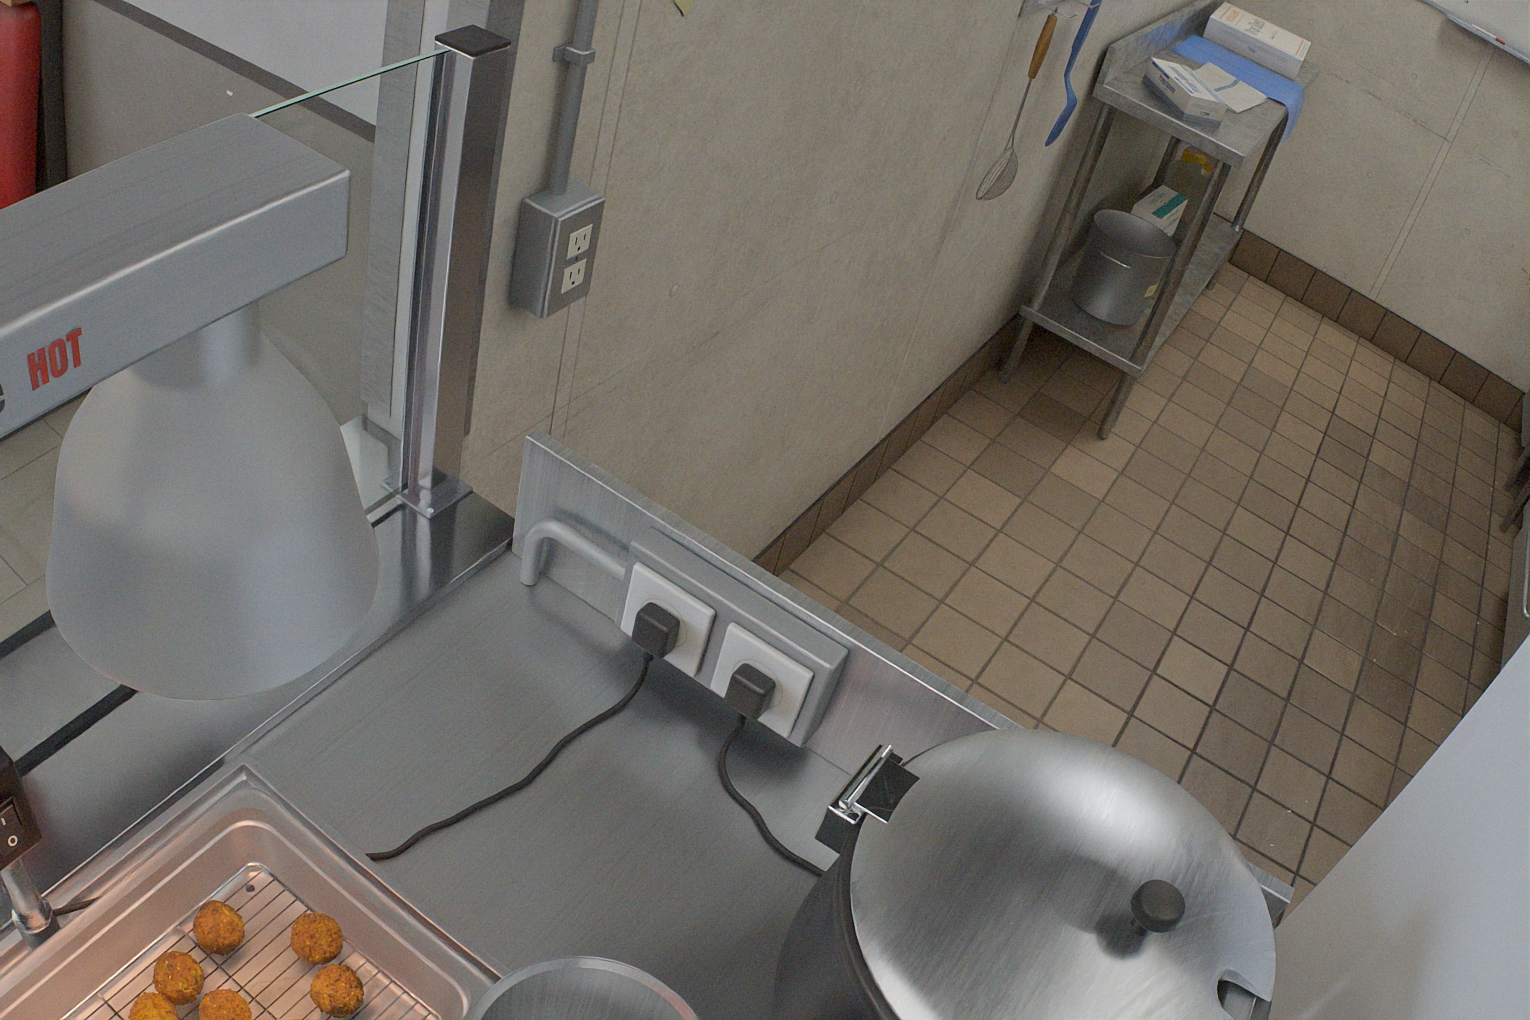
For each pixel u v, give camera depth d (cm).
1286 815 244.1
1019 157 264.6
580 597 122.8
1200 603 290.7
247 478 48.0
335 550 52.9
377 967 85.7
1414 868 94.9
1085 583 286.5
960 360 312.7
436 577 118.6
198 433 46.6
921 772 82.1
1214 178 282.4
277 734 102.4
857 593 267.5
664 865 102.3
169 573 47.3
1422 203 391.9
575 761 108.3
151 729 97.3
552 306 124.0
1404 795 109.4
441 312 110.9
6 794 66.0
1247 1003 73.4
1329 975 100.1
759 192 163.4
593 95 119.1
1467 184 379.2
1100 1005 69.3
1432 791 101.6
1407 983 81.2
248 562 48.6
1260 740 259.4
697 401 182.1
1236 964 74.0
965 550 285.9
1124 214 333.0
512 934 94.0
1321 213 415.3
